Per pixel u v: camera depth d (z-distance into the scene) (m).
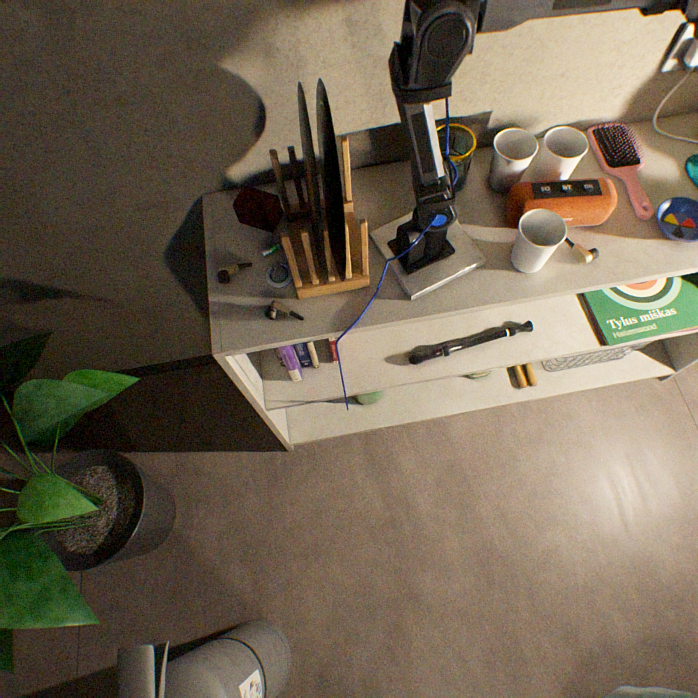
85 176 0.879
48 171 0.855
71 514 0.890
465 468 1.521
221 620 1.377
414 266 0.856
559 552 1.416
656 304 1.216
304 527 1.468
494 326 1.221
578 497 1.475
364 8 0.701
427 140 0.626
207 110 0.804
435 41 0.487
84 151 0.832
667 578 1.380
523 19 0.494
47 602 0.698
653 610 1.350
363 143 0.927
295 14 0.691
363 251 0.774
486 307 0.852
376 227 0.918
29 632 1.382
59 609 0.705
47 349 1.406
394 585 1.397
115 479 1.273
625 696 1.159
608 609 1.355
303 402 1.160
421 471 1.522
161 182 0.924
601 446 1.533
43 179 0.868
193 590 1.410
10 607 0.676
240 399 1.637
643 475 1.494
